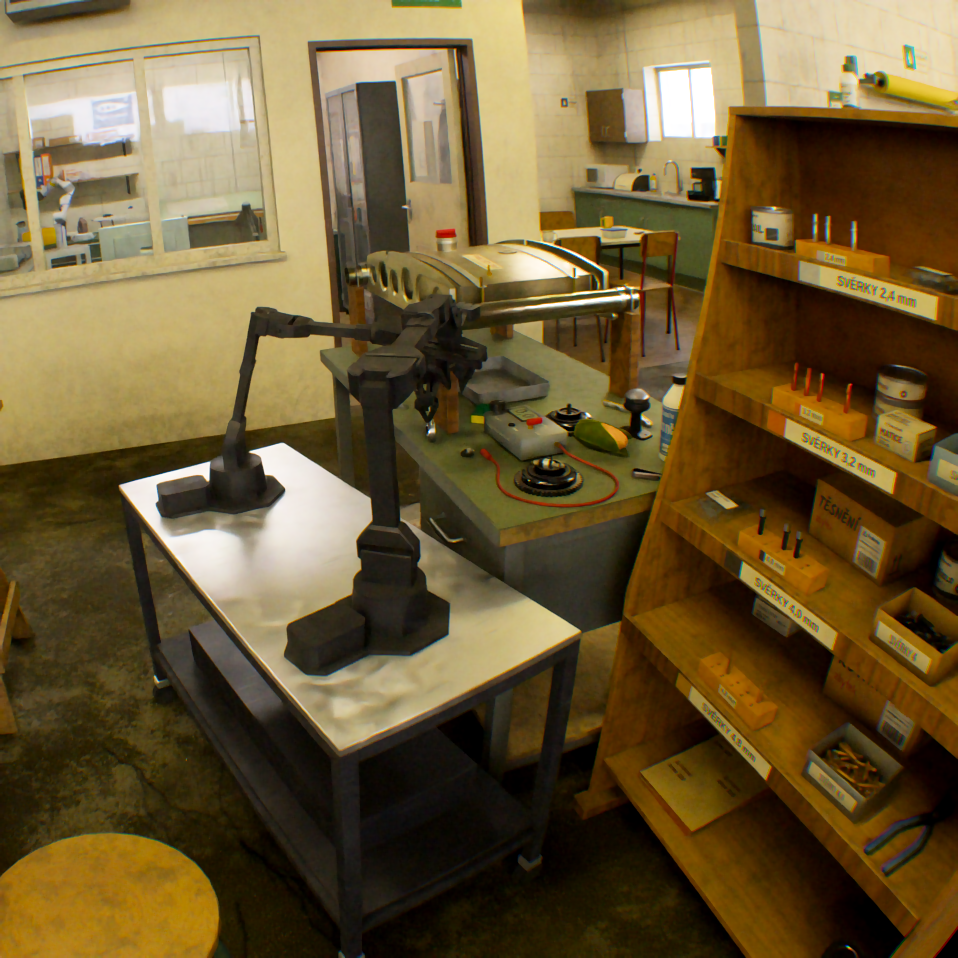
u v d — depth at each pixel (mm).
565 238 4667
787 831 1142
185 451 4154
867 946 780
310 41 3833
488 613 1278
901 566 923
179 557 1598
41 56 3648
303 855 1338
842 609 911
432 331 1325
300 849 1355
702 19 6240
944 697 657
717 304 1248
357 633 1208
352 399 4698
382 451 1181
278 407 4360
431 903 1384
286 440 4163
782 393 1073
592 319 6022
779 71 2605
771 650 1193
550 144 8532
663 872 1304
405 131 4969
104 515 3480
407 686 1123
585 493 1441
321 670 1176
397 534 1221
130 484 1989
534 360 2323
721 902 1041
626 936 1170
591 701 1707
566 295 1821
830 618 882
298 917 1396
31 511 3582
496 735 1547
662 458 1525
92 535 3295
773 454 1371
